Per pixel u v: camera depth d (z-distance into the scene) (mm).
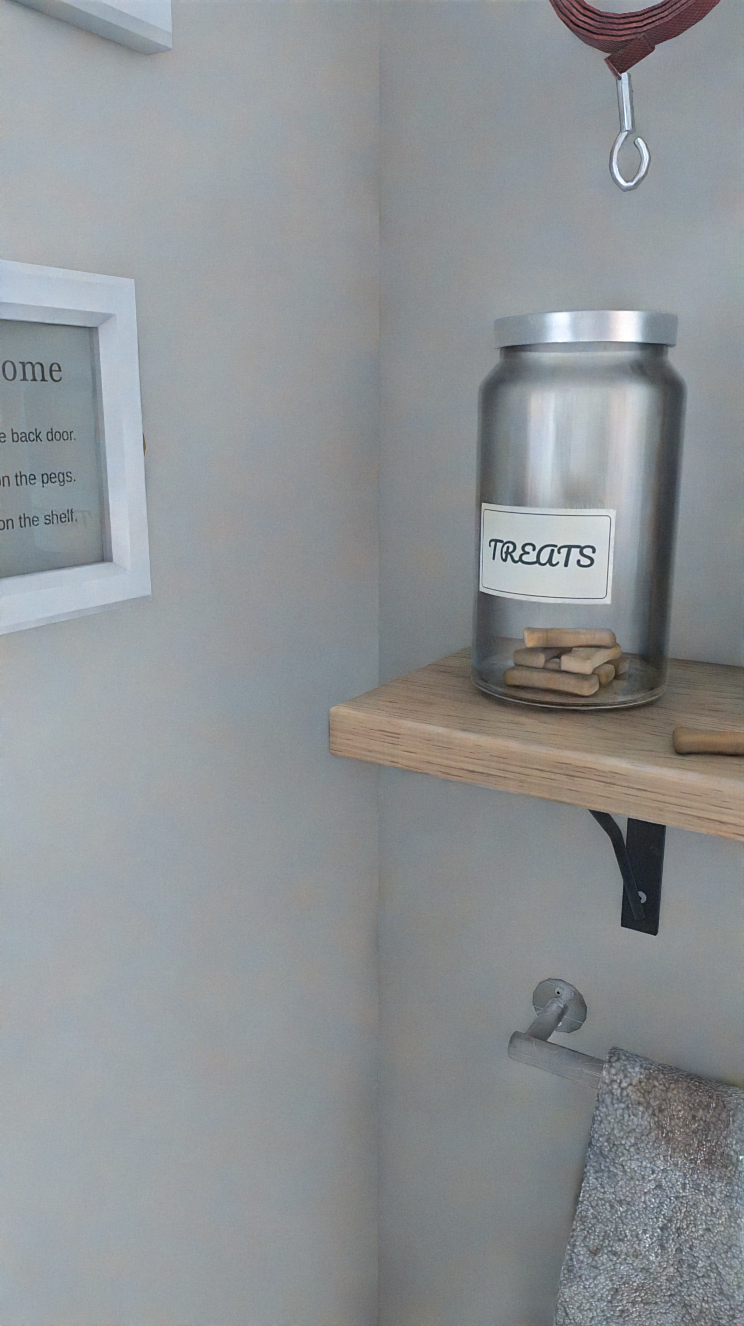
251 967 637
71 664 477
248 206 544
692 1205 597
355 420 660
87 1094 524
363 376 661
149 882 544
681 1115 585
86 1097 523
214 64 508
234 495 564
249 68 531
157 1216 587
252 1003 643
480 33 594
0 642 441
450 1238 803
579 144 577
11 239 420
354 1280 818
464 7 596
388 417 680
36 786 468
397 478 686
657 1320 631
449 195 625
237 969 624
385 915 770
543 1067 640
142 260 483
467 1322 812
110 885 519
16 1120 484
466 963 739
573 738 458
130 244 476
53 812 479
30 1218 500
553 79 578
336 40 591
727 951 630
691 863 631
